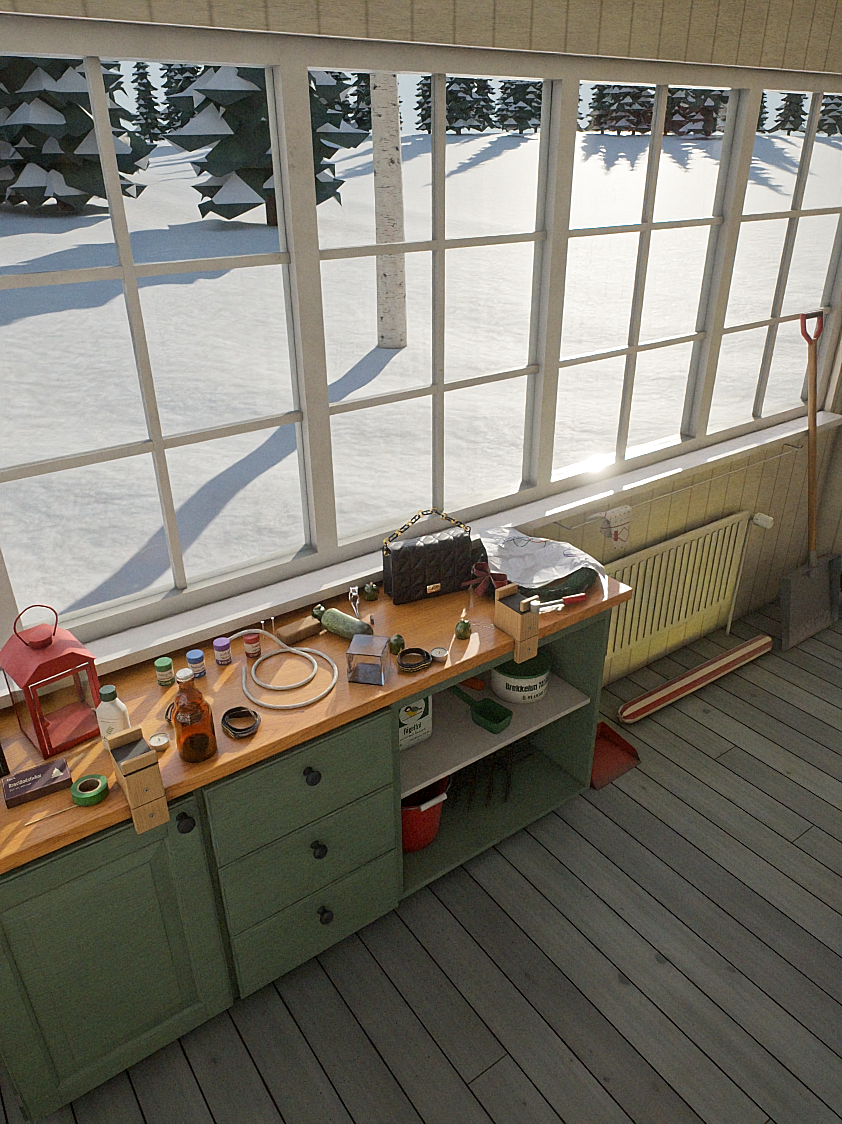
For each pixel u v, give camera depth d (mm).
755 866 2247
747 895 2160
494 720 2154
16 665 1451
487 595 2029
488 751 2054
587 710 2269
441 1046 1805
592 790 2521
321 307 1789
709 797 2488
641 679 3047
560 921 2094
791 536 3433
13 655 1471
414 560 1943
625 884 2197
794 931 2059
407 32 1632
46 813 1373
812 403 2984
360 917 1935
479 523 2299
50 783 1410
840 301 3025
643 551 2733
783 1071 1747
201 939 1647
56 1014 1503
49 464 1597
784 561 3483
